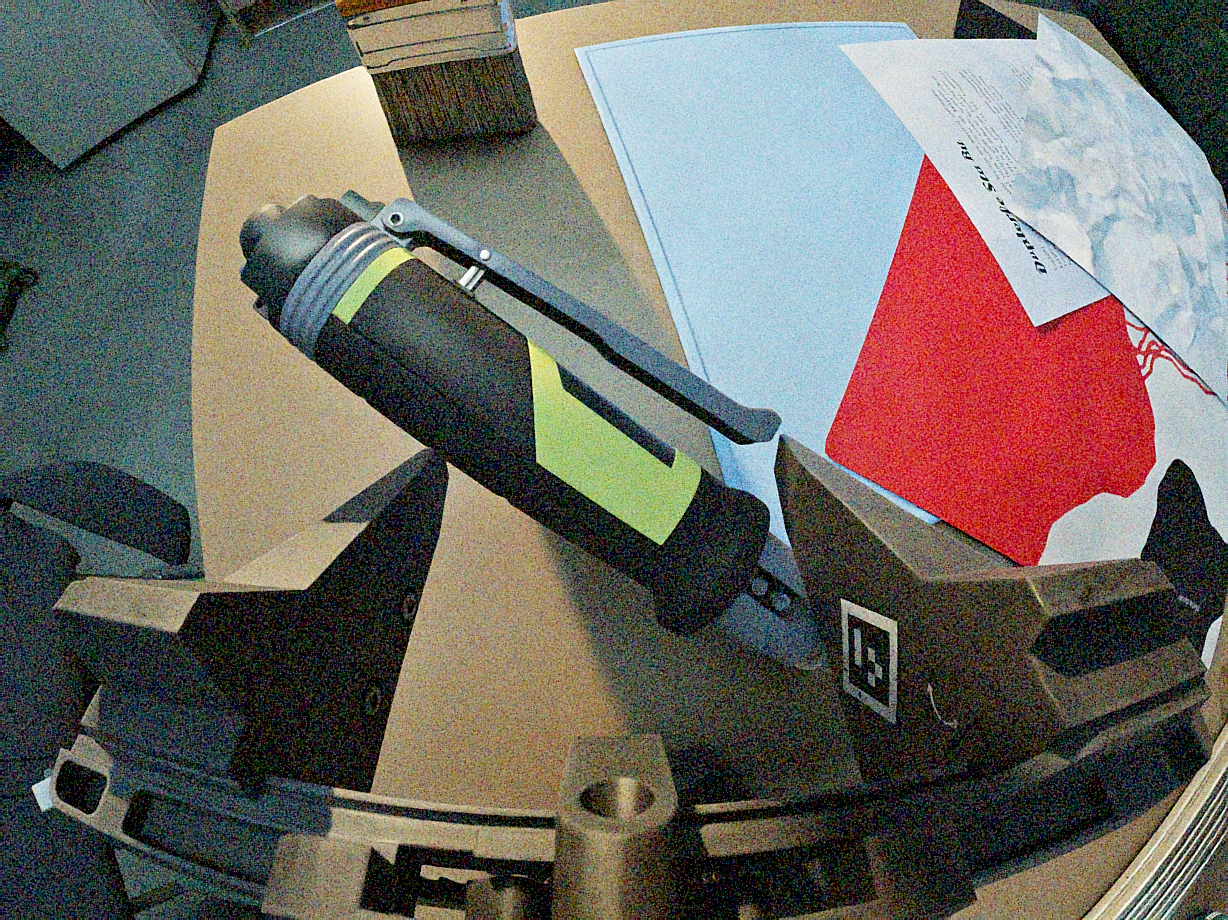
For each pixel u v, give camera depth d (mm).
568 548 225
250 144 284
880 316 240
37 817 283
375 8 184
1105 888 169
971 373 233
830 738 204
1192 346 236
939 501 221
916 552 79
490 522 228
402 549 103
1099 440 224
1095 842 178
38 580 375
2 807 251
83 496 487
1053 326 238
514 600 221
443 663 216
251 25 1290
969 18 299
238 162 281
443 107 250
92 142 1210
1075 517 217
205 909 450
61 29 796
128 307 1110
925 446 226
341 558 82
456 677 214
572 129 272
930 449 226
